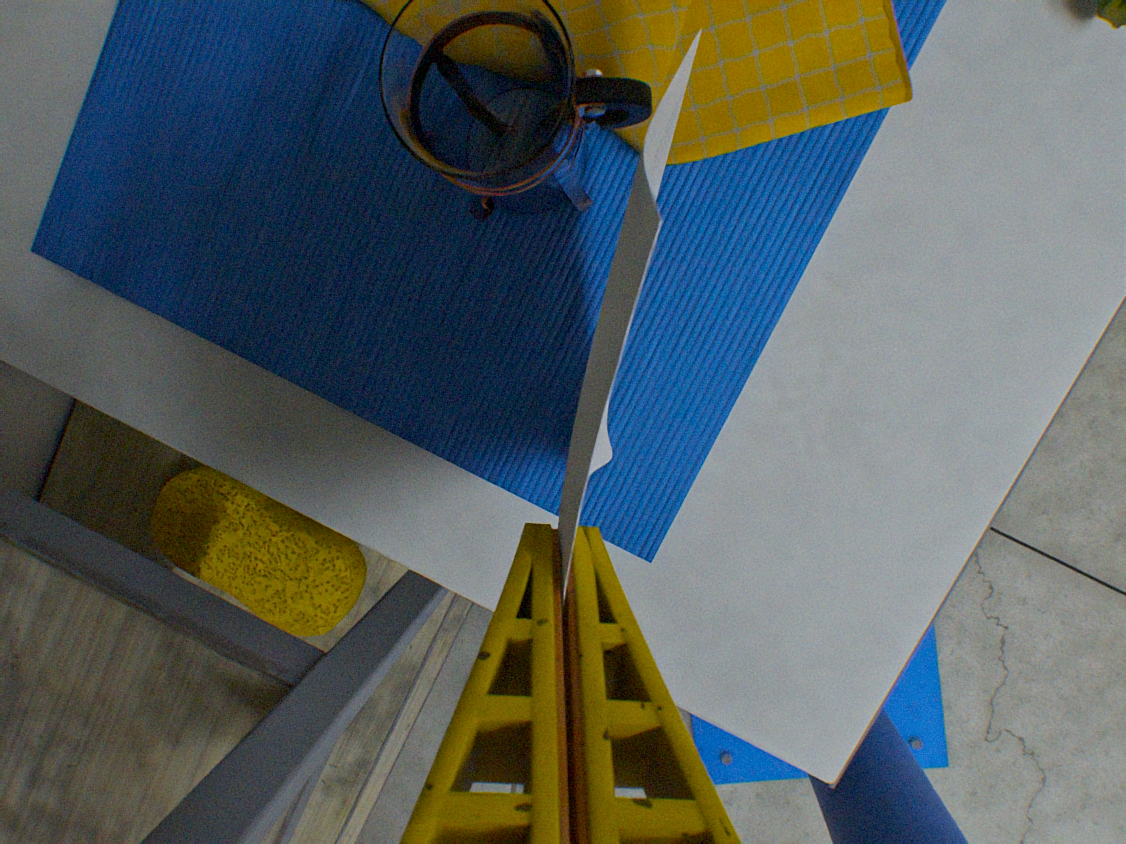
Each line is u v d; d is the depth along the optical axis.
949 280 0.403
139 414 0.462
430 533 0.451
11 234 0.457
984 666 1.297
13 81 0.446
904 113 0.396
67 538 0.428
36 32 0.441
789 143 0.399
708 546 0.434
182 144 0.435
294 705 0.377
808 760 0.442
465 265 0.425
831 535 0.426
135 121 0.436
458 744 0.084
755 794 1.367
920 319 0.407
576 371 0.425
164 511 0.762
